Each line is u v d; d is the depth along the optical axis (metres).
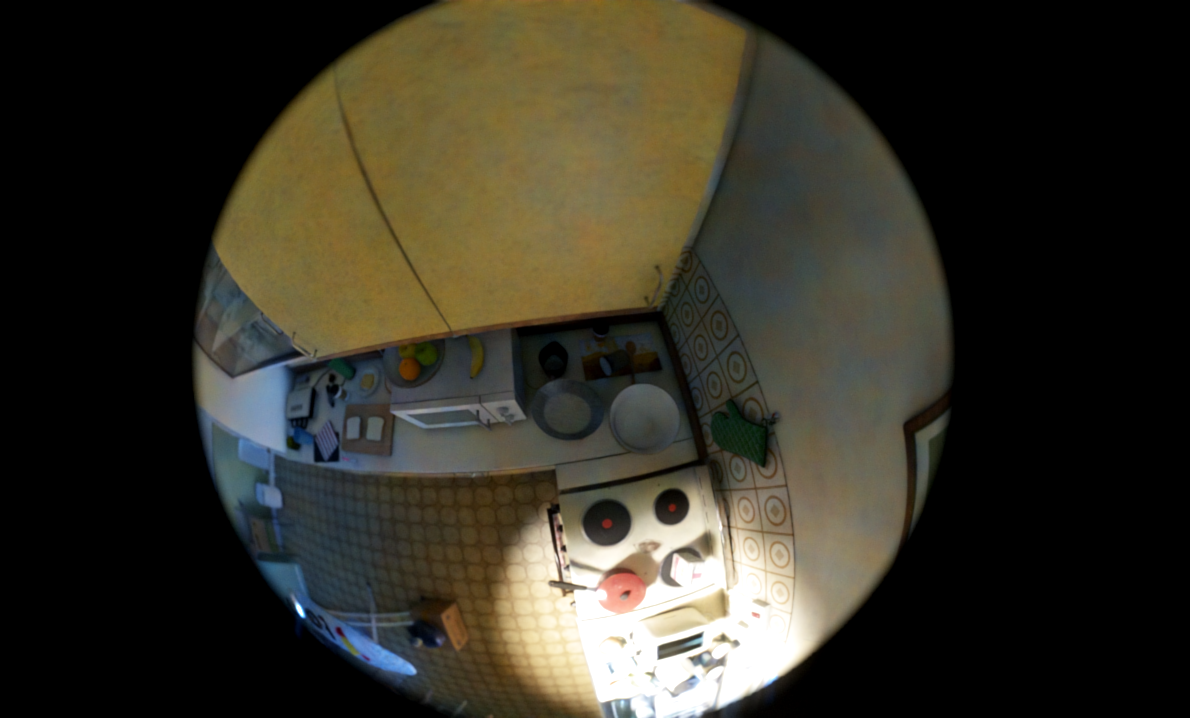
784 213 0.414
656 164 0.296
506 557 1.455
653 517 0.860
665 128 0.244
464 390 0.802
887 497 0.163
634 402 1.031
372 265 0.359
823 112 0.156
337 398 1.032
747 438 0.628
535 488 1.700
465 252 0.394
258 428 0.652
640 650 0.476
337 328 0.469
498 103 0.196
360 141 0.173
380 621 0.966
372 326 0.499
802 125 0.237
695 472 0.935
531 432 1.010
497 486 1.695
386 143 0.194
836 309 0.338
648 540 0.818
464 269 0.426
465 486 1.681
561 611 1.263
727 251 0.670
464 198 0.306
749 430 0.619
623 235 0.415
